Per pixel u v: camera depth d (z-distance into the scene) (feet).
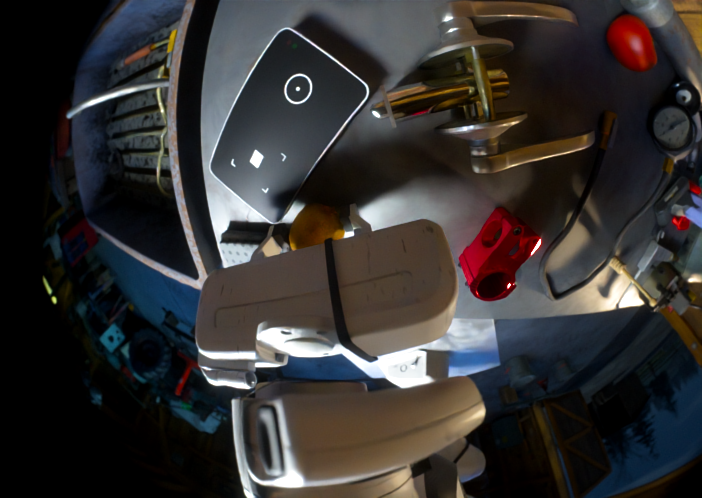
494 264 0.631
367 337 0.306
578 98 0.517
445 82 0.388
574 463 6.672
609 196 0.693
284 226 0.581
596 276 0.920
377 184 0.630
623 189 0.680
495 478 10.133
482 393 8.898
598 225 0.758
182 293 4.751
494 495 8.371
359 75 0.483
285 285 0.394
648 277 1.038
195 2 0.232
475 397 0.184
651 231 0.821
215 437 7.558
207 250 0.804
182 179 0.553
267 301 0.374
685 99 0.356
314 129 0.482
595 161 0.598
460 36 0.328
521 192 0.667
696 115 0.344
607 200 0.701
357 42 0.438
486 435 14.345
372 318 0.308
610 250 0.840
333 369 6.626
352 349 0.307
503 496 8.178
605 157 0.613
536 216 0.714
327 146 0.506
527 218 0.715
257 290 0.387
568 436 9.069
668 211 0.653
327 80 0.429
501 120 0.359
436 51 0.323
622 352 10.945
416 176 0.626
